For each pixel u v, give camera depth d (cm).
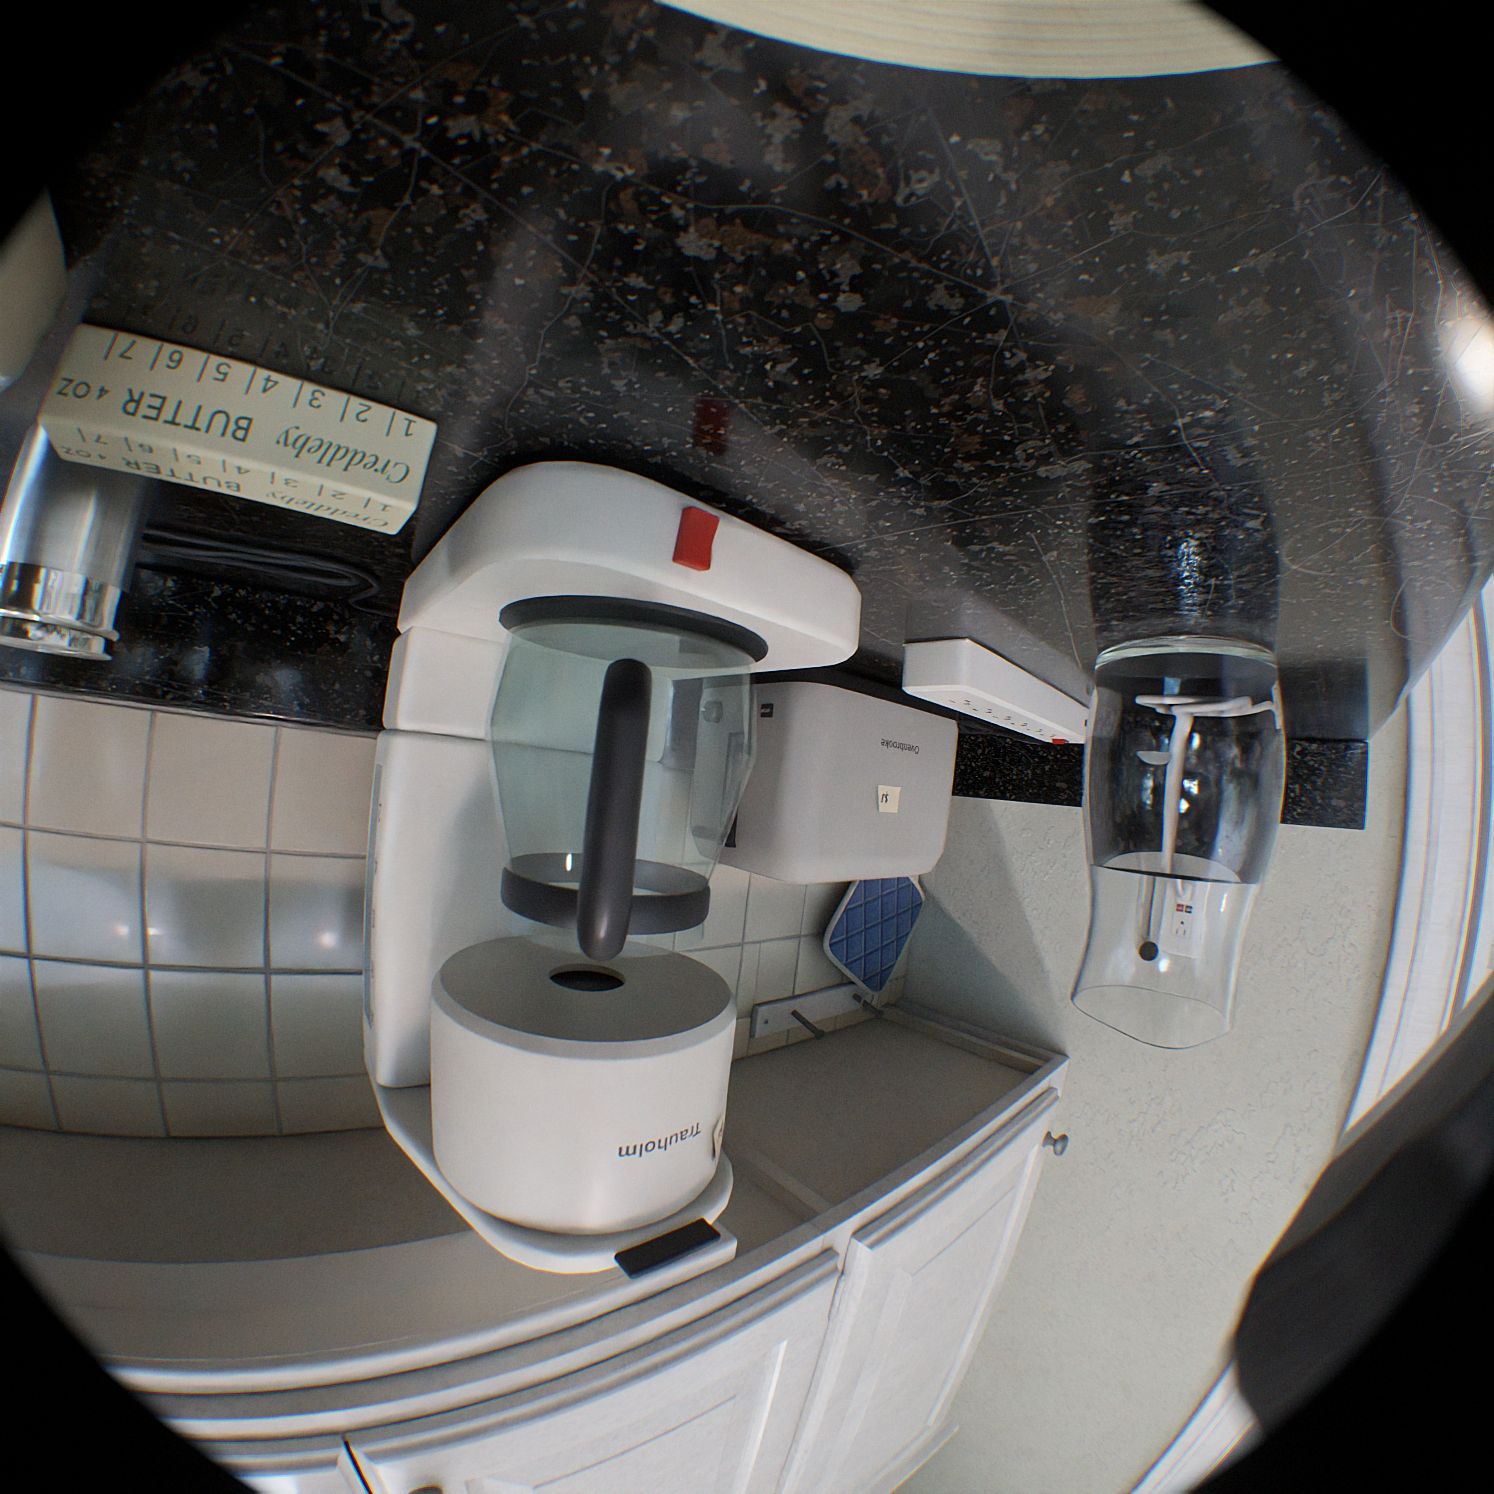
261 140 5.7
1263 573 18.4
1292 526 14.5
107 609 15.5
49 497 12.4
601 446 18.0
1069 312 9.5
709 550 19.9
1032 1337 60.6
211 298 9.4
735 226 8.9
